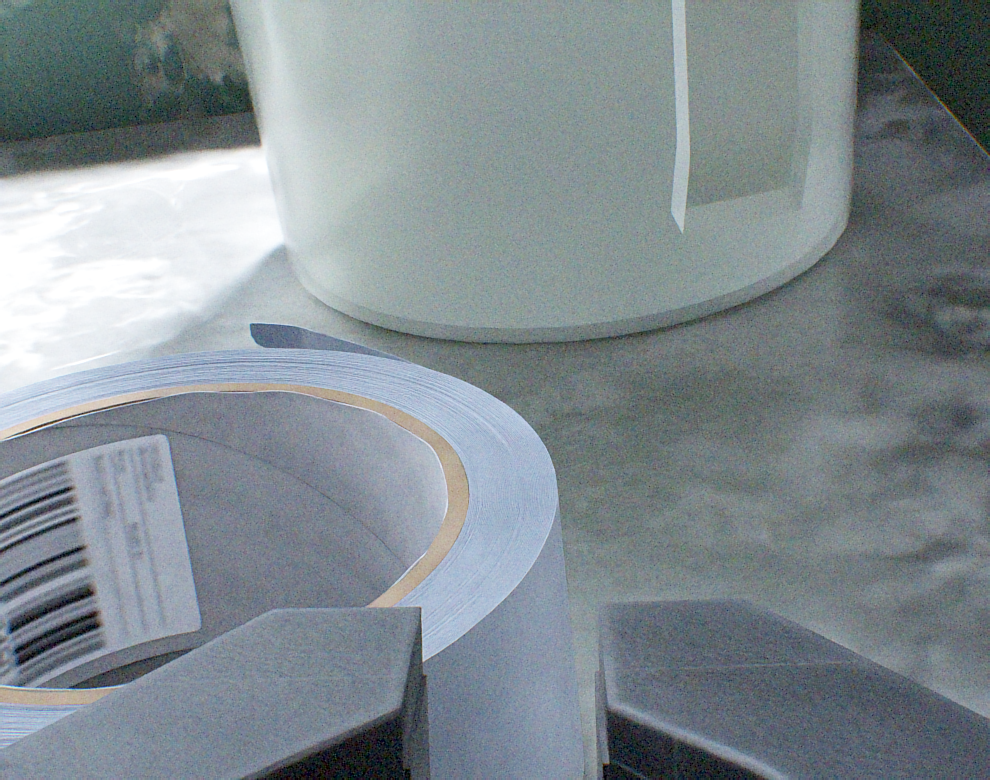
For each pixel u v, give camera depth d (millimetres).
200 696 115
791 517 384
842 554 371
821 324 450
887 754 103
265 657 122
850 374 429
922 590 359
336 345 357
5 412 345
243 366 352
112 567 354
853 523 380
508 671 287
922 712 110
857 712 110
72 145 588
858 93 567
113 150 582
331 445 342
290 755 106
